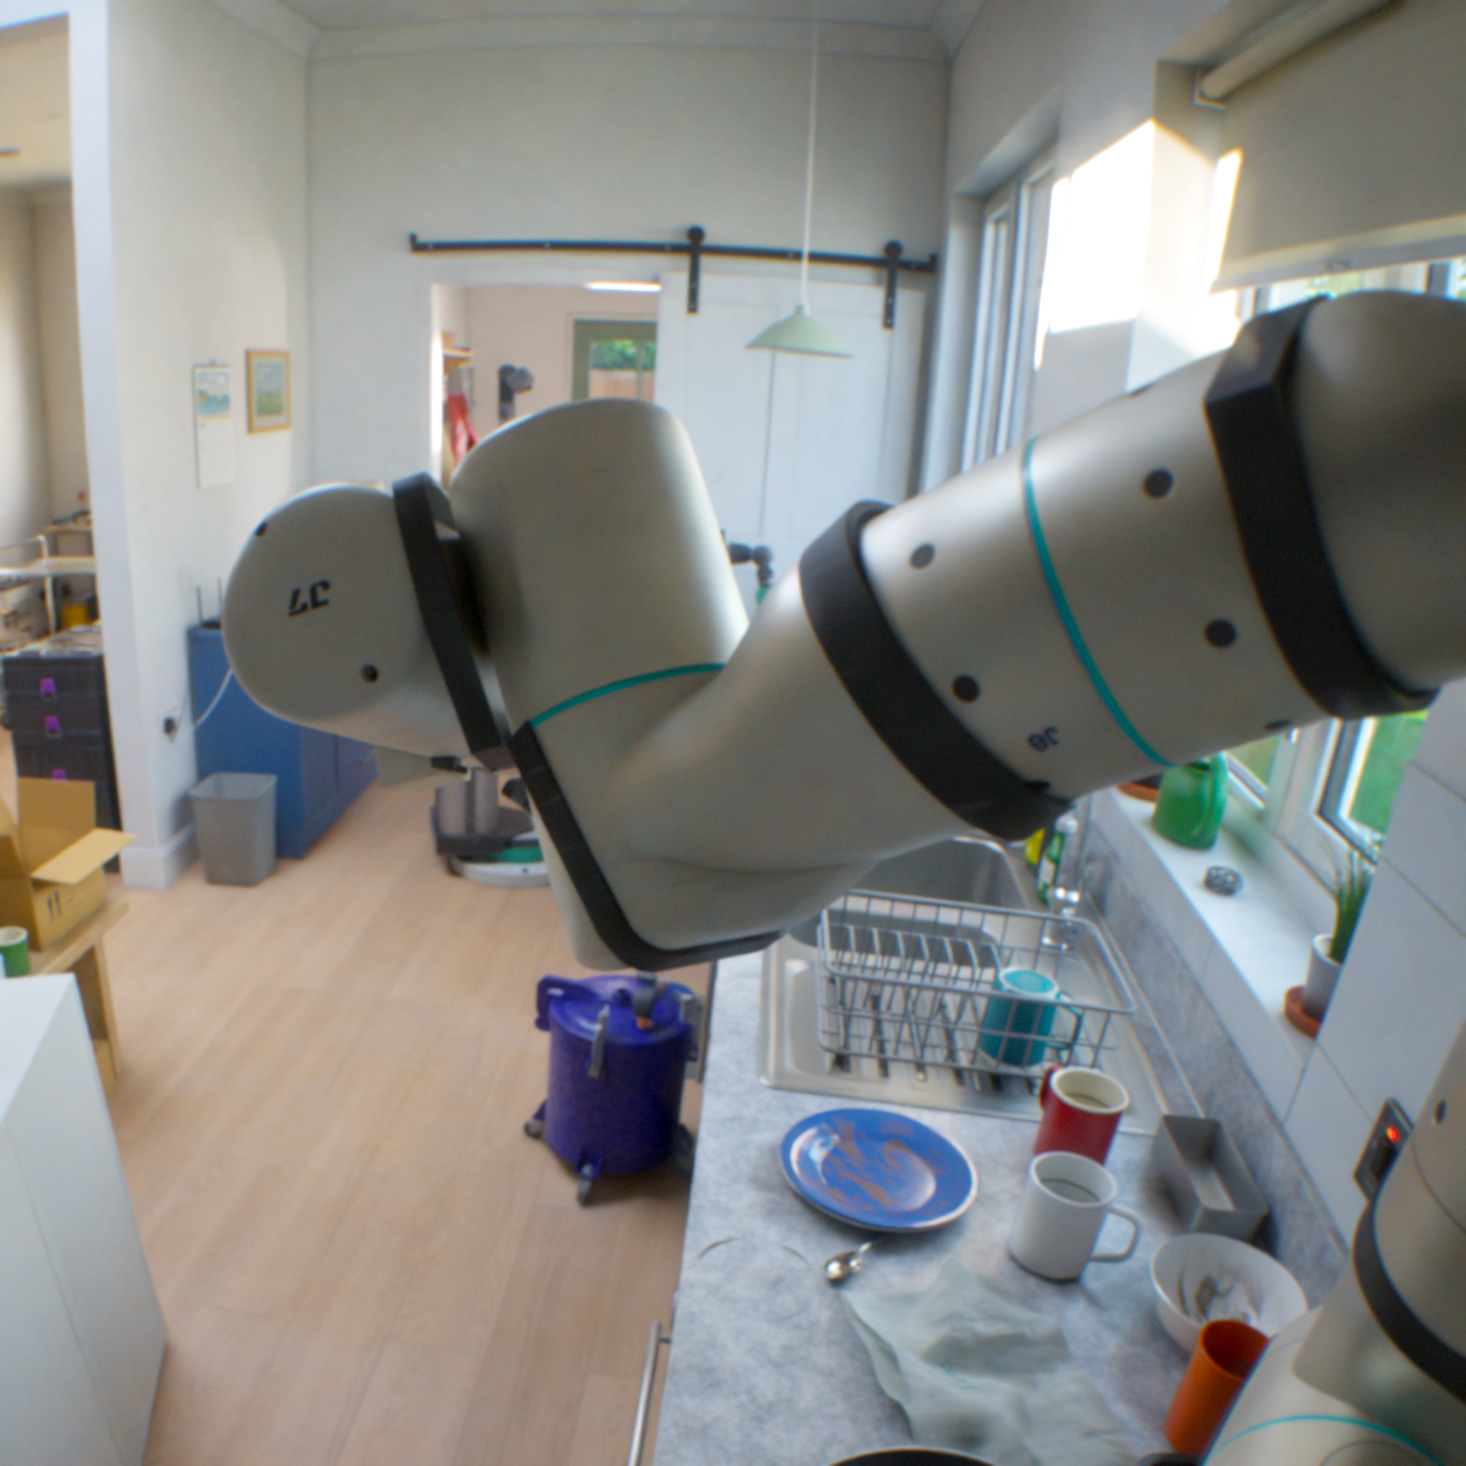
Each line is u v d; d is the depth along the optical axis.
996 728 0.308
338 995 3.402
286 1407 2.097
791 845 0.379
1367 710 0.251
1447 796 0.819
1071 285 2.038
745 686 0.359
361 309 4.369
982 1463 0.812
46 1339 1.567
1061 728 0.298
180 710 3.980
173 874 4.082
